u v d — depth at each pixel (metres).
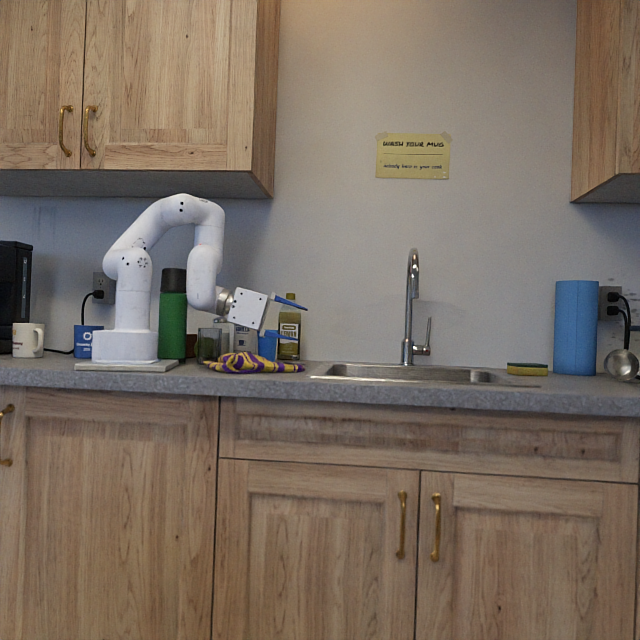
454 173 1.699
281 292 1.752
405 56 1.718
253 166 1.447
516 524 1.112
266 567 1.161
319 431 1.152
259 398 1.165
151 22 1.460
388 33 1.725
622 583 1.086
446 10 1.707
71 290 1.825
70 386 1.167
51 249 1.834
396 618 1.131
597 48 1.484
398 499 1.133
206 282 1.345
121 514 1.195
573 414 1.099
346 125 1.736
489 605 1.113
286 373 1.276
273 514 1.161
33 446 1.224
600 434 1.099
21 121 1.496
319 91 1.745
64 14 1.485
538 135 1.674
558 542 1.100
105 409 1.200
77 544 1.205
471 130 1.695
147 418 1.190
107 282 1.763
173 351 1.411
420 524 1.128
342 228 1.734
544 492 1.103
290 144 1.754
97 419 1.203
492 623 1.112
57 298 1.830
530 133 1.677
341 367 1.602
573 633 1.096
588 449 1.097
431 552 1.125
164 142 1.460
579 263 1.658
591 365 1.517
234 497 1.169
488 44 1.692
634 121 1.330
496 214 1.685
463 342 1.692
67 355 1.583
